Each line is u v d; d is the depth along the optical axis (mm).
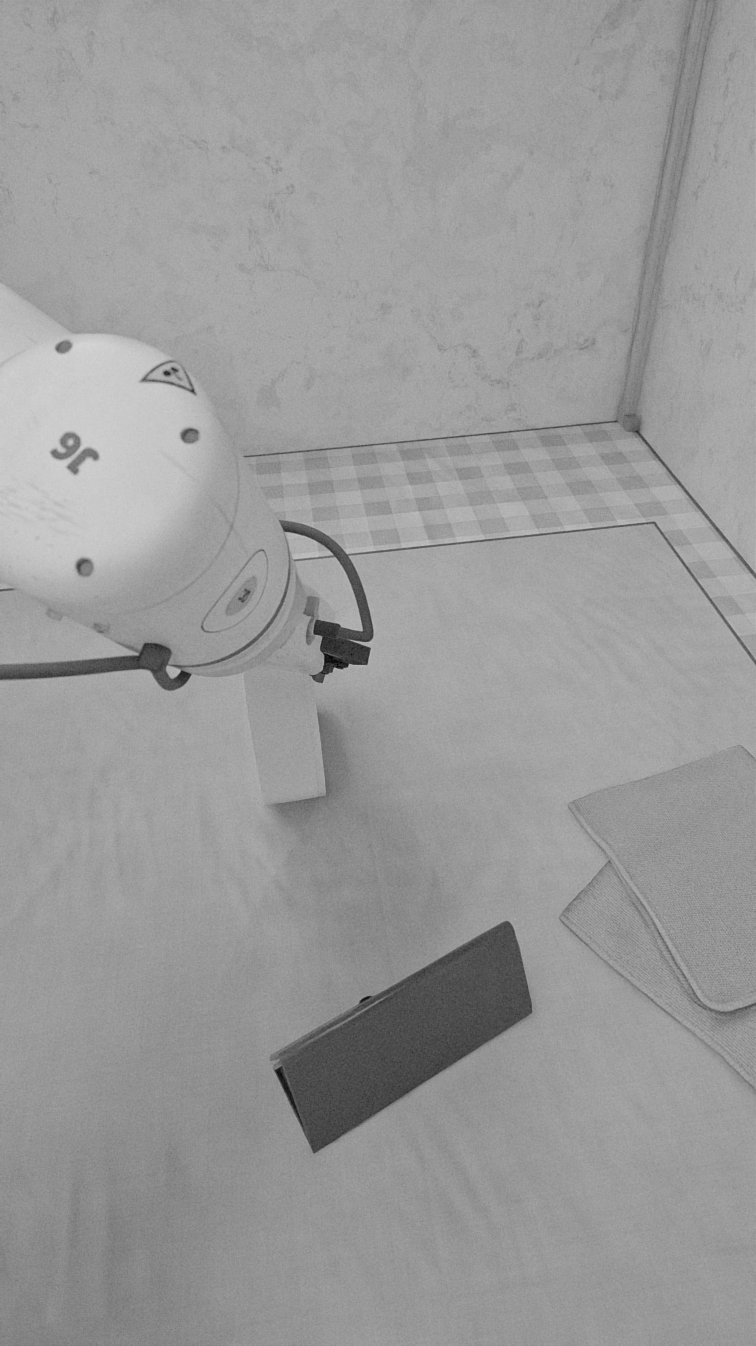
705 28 916
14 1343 451
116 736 779
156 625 329
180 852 679
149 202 966
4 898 653
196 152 941
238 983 594
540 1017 569
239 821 701
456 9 890
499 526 1027
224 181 962
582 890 634
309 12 875
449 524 1034
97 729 787
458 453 1169
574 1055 550
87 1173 508
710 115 932
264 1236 481
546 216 1033
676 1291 458
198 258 1010
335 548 493
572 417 1215
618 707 787
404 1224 483
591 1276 463
